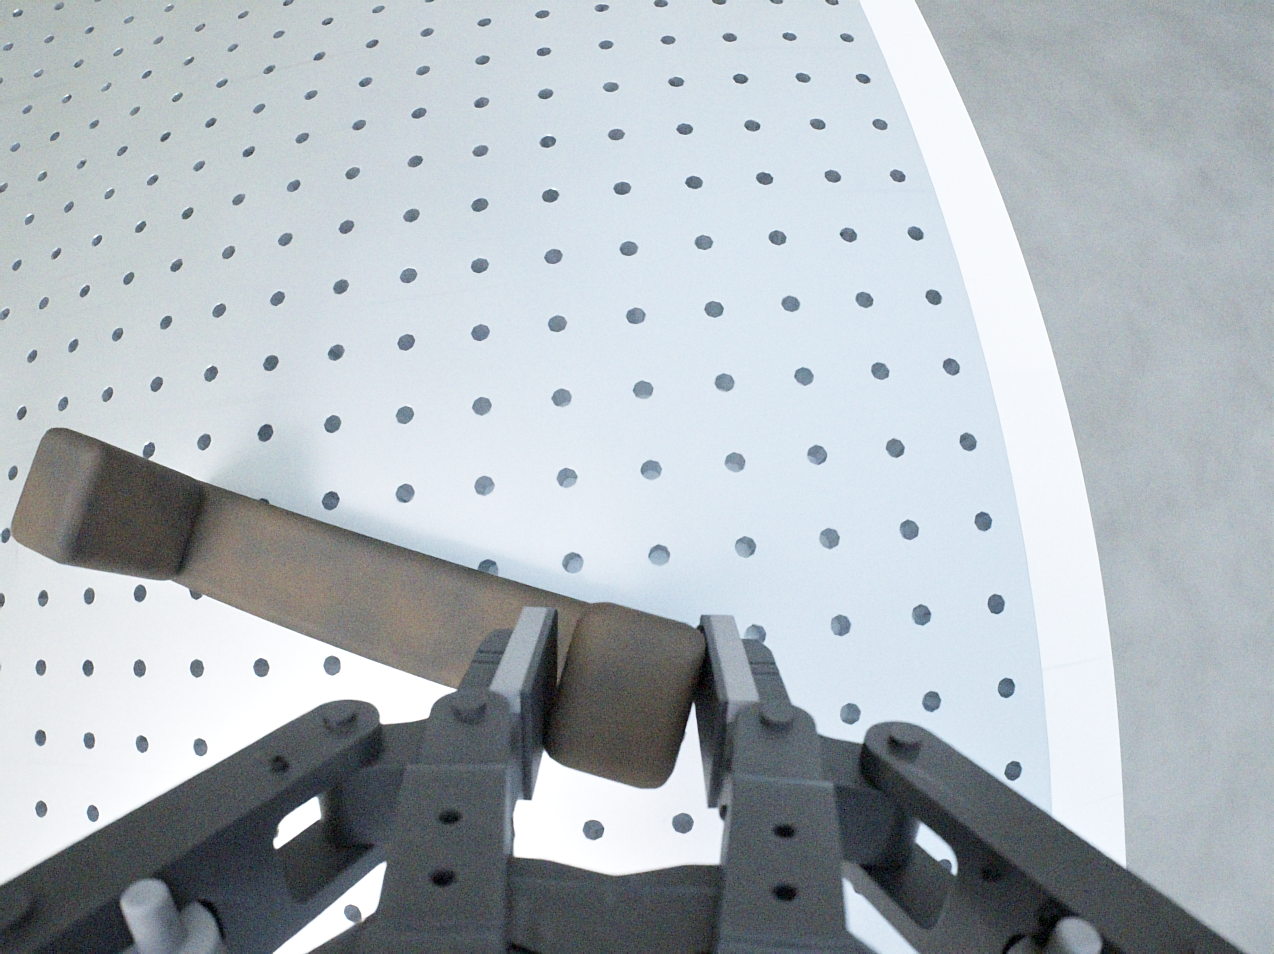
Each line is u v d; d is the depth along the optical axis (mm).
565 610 168
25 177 244
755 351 204
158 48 257
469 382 206
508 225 218
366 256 219
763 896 56
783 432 198
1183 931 51
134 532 151
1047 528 190
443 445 202
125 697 189
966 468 193
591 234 216
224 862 66
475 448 201
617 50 235
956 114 227
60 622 195
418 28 245
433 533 196
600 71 233
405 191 224
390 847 61
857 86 227
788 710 95
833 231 212
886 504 192
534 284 213
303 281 218
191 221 228
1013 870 63
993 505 190
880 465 194
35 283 229
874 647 183
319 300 216
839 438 197
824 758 94
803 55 231
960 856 71
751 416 199
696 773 178
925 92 229
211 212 229
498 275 214
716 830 174
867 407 198
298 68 244
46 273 230
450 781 72
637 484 196
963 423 196
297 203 226
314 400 208
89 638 194
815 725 94
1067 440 196
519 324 210
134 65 256
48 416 214
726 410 200
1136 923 52
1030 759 173
